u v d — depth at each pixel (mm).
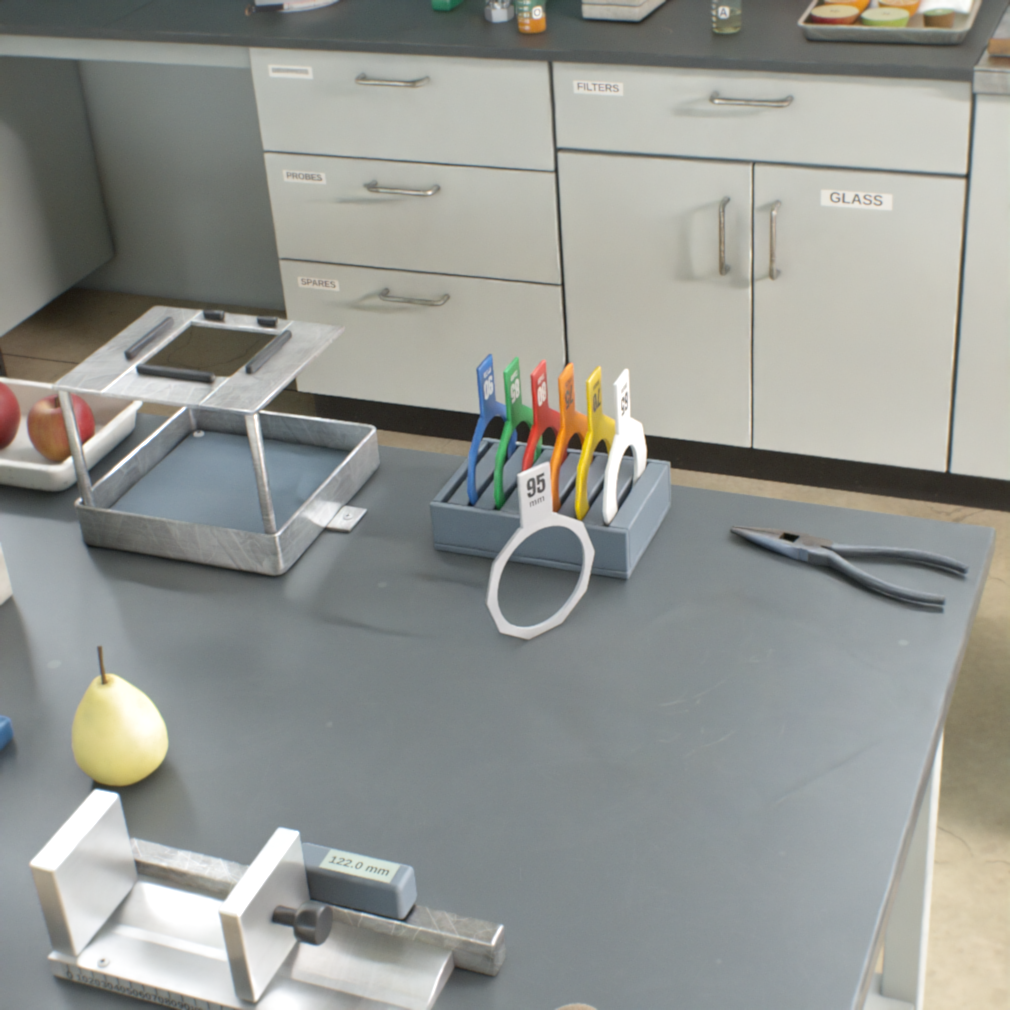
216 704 1444
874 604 1503
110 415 1887
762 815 1281
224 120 4019
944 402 3076
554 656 1469
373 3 3338
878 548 1559
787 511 1644
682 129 3004
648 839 1267
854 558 1567
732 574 1558
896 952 1806
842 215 2974
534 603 1540
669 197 3076
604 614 1518
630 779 1326
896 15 2900
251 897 1106
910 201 2917
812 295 3068
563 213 3170
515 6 3197
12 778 1378
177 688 1467
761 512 1646
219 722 1422
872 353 3081
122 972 1166
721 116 2966
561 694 1423
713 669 1439
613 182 3102
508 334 3343
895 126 2864
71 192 4134
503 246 3250
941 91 2808
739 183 3014
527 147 3130
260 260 4178
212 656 1503
